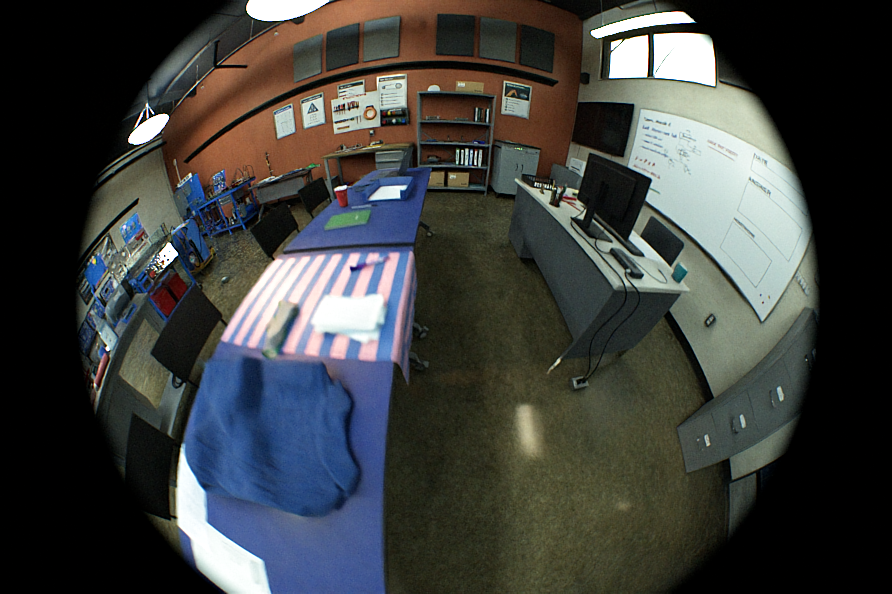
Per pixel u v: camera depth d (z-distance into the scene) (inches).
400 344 17.83
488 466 31.68
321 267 24.77
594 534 16.73
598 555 12.11
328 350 16.46
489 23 49.59
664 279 27.85
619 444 30.80
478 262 76.37
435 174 125.01
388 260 25.84
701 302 39.45
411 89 90.13
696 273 41.52
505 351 50.52
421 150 122.93
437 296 63.34
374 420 12.78
